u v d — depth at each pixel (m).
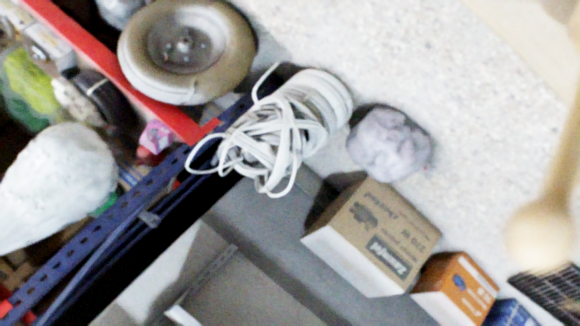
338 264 1.528
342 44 1.139
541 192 0.063
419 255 1.437
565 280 1.207
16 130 1.897
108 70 1.237
